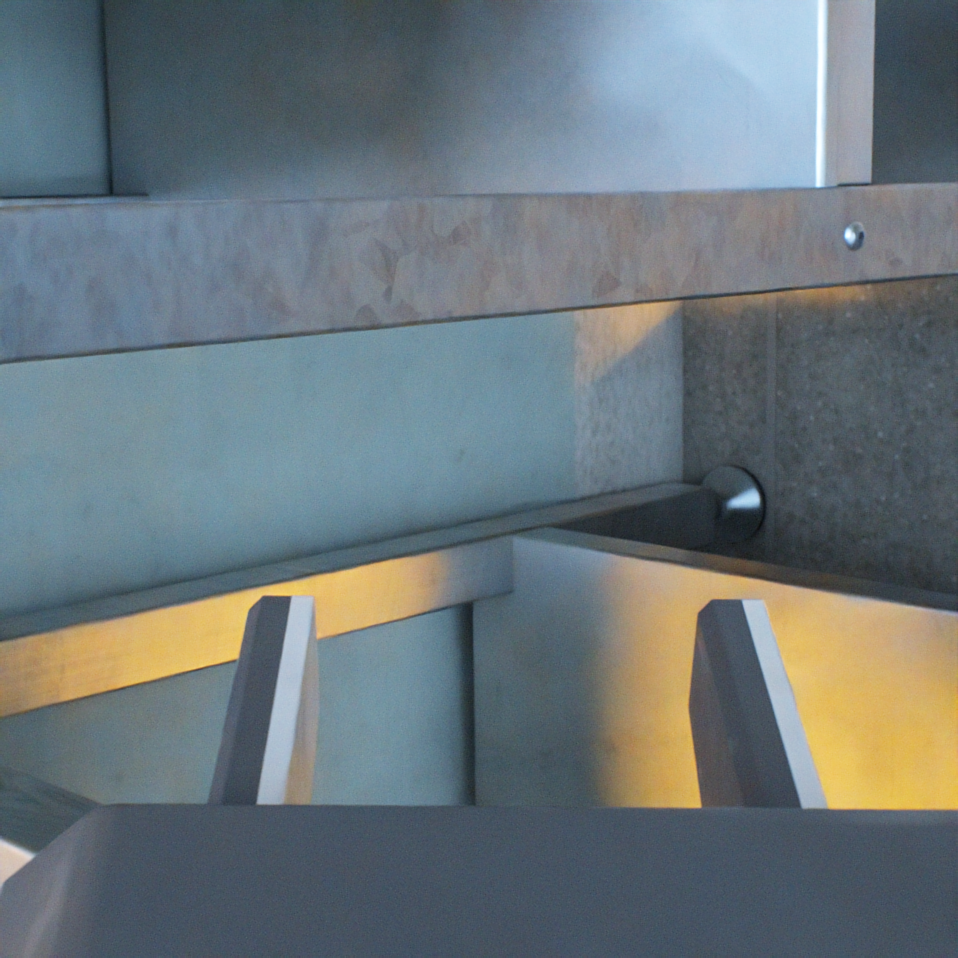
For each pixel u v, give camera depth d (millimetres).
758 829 183
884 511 1224
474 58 752
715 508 1285
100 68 953
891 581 1227
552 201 539
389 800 1162
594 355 1259
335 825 183
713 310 1304
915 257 686
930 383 1187
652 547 1069
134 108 925
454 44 759
